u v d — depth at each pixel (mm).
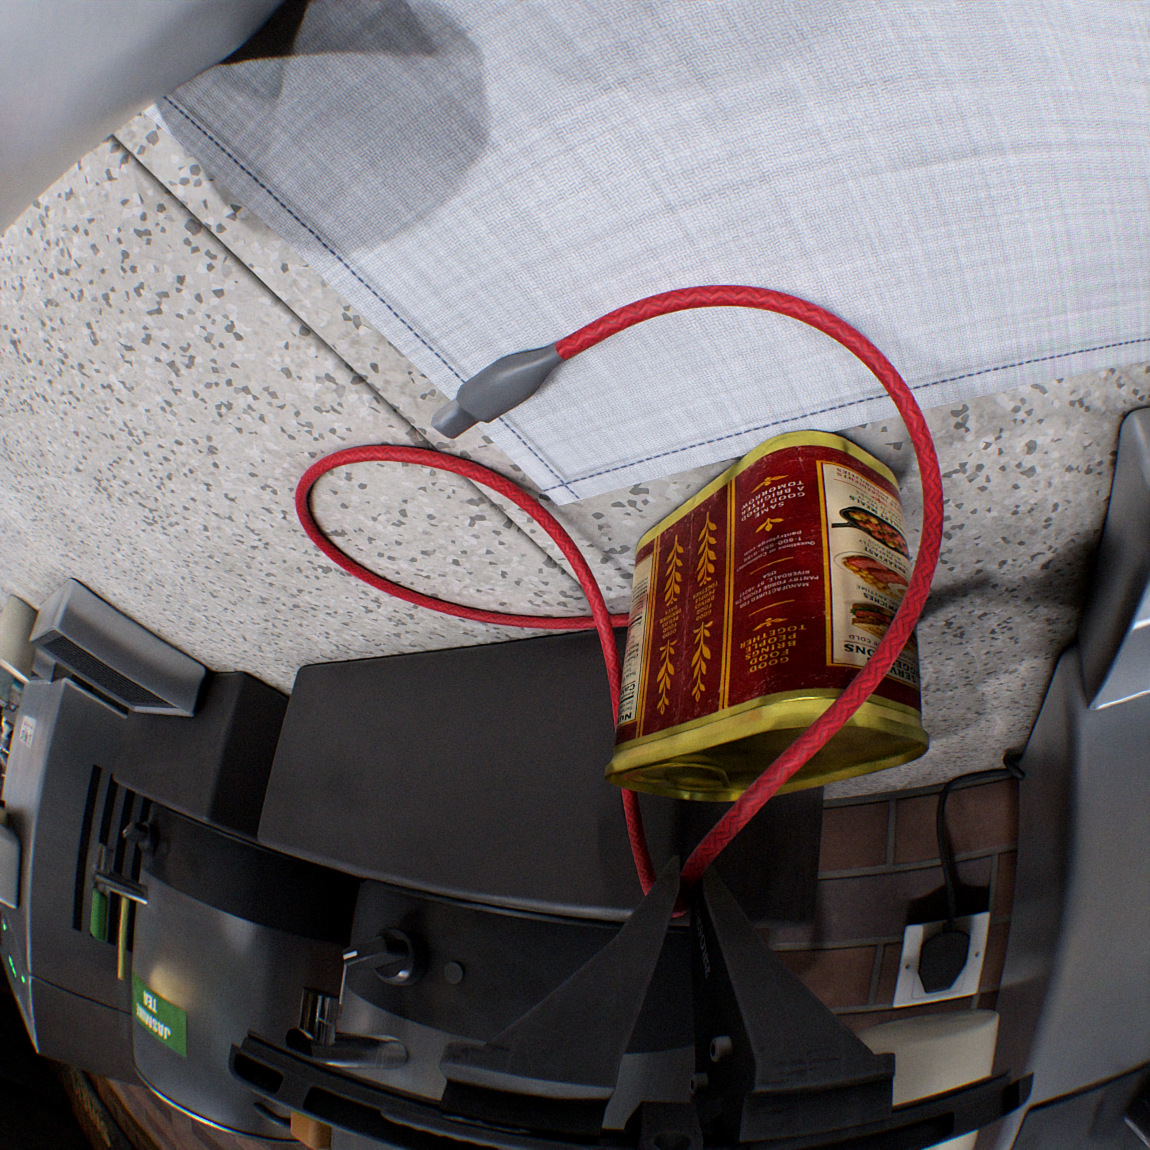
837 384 155
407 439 204
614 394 172
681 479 203
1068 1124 77
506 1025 233
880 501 165
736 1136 64
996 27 55
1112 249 88
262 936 420
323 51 89
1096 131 63
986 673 293
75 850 536
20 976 377
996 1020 108
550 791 261
